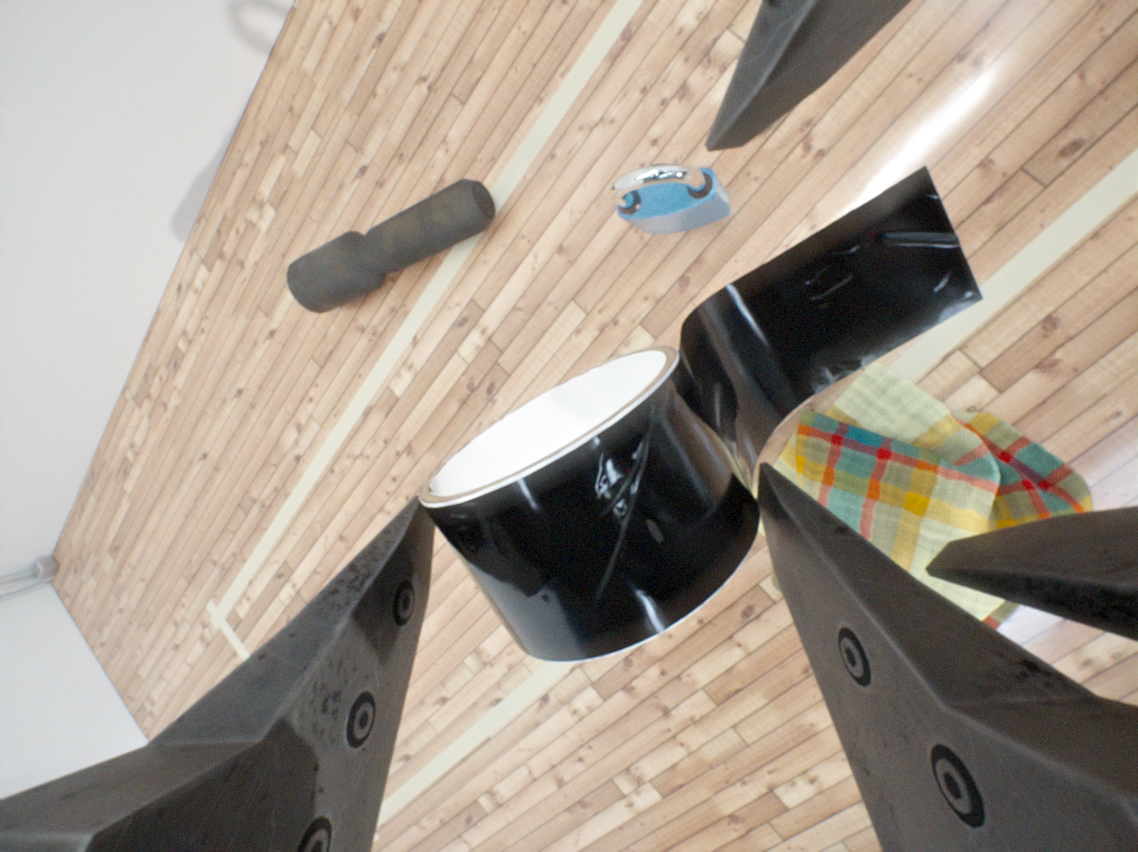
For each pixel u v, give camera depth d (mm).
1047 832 51
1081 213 249
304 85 423
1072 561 78
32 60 338
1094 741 52
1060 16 243
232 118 449
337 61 407
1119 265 246
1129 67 236
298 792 78
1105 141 242
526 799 425
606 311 348
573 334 359
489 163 367
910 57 267
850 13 80
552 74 342
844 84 280
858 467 275
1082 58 242
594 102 334
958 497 255
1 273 414
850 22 83
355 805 91
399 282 410
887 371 281
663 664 363
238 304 484
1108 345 251
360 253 378
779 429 315
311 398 463
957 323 274
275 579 512
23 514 603
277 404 480
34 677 621
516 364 379
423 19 374
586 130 338
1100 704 60
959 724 61
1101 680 268
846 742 92
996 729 56
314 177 430
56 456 577
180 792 60
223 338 498
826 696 97
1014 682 65
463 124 372
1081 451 260
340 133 415
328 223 431
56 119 369
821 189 291
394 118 393
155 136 419
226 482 523
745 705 344
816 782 332
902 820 78
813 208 293
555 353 366
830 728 325
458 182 341
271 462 493
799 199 296
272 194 451
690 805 368
